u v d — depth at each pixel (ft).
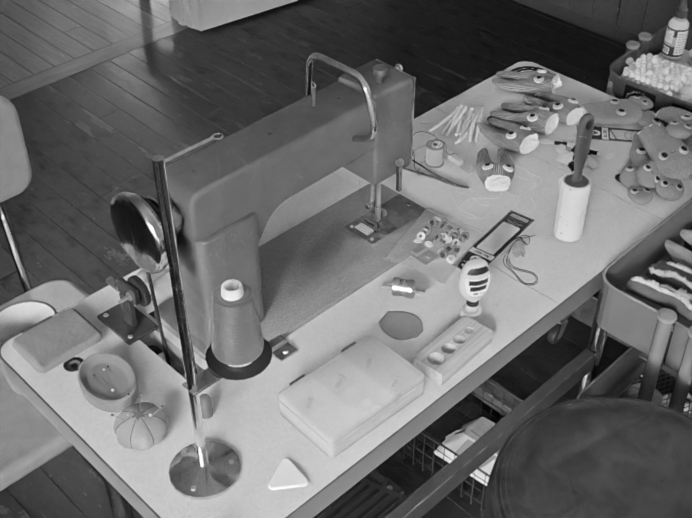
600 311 5.018
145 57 11.917
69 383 4.487
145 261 4.136
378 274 5.040
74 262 8.959
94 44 12.181
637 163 5.711
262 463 4.130
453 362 4.472
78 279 8.777
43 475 7.119
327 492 4.058
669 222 5.318
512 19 12.629
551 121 6.049
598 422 4.251
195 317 4.565
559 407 4.361
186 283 4.467
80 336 4.618
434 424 7.461
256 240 4.440
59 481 7.077
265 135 4.407
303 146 4.416
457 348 4.541
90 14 12.818
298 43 12.166
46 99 11.174
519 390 7.722
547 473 4.044
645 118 6.062
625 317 4.886
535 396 6.150
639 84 6.361
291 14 12.780
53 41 12.250
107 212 9.534
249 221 4.342
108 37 12.322
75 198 9.714
